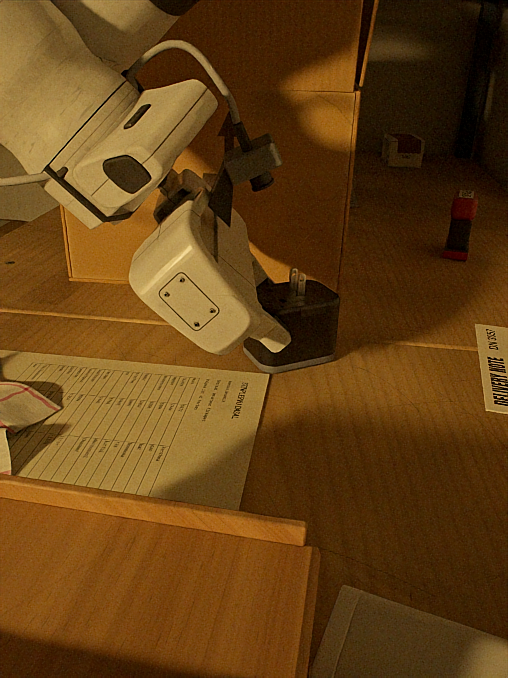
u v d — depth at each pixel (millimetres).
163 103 331
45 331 503
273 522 181
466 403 417
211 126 525
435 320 542
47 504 196
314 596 169
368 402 415
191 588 168
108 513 192
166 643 153
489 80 1310
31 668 146
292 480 339
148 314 539
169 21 388
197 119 328
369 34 482
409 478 343
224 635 155
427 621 191
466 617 260
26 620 158
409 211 900
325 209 547
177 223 346
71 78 338
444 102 1359
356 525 308
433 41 1308
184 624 158
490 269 672
